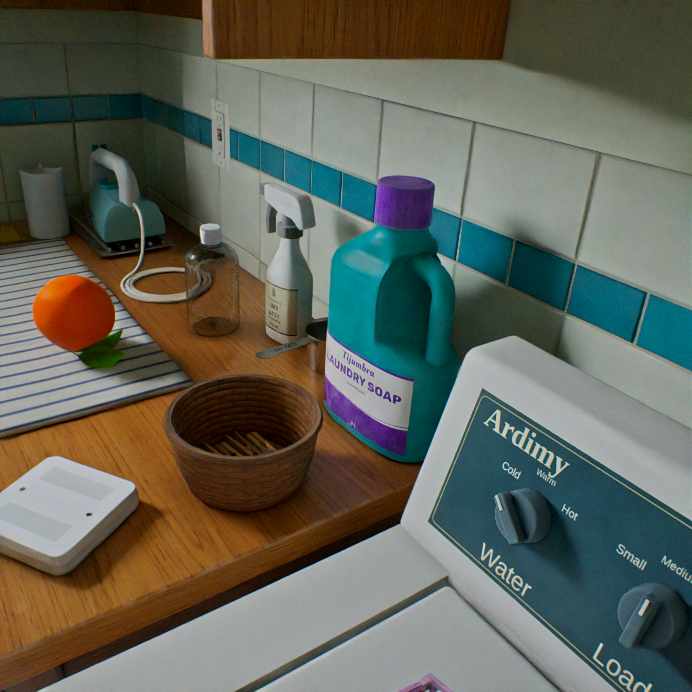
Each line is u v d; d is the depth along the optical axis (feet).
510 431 1.643
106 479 2.109
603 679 1.422
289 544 2.049
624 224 1.863
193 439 2.297
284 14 1.620
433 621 1.594
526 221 2.147
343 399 2.482
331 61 2.825
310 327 2.966
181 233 4.448
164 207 4.809
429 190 2.101
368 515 2.222
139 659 1.481
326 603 1.650
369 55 1.804
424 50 1.900
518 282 2.234
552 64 1.952
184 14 3.745
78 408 2.542
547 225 2.083
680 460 1.367
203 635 1.547
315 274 3.300
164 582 1.845
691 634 1.290
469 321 2.472
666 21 1.653
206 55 1.599
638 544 1.382
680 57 1.646
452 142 2.335
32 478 2.092
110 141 4.721
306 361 2.999
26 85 4.270
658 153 1.751
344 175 2.909
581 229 1.987
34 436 2.399
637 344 1.917
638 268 1.859
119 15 4.428
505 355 1.737
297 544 2.071
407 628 1.573
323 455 2.396
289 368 2.935
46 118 4.420
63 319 2.690
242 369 2.905
